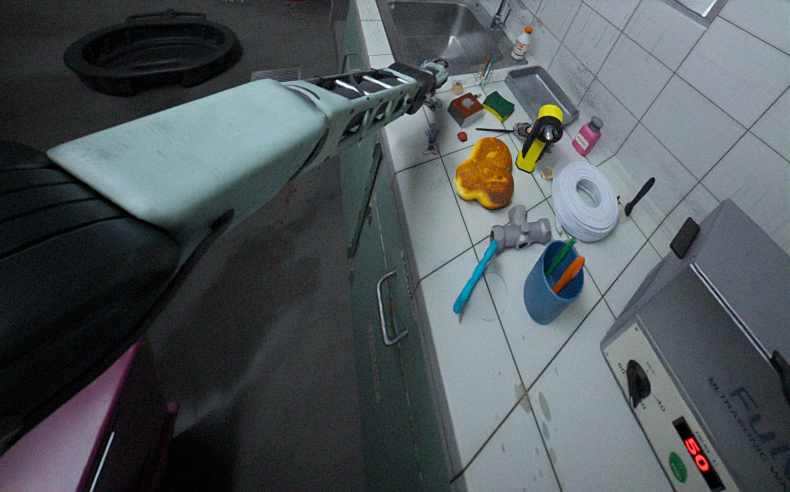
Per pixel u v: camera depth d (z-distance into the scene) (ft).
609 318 1.678
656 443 1.263
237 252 3.038
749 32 2.113
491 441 1.159
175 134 0.548
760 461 1.003
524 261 1.760
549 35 3.730
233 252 3.027
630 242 2.142
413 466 1.483
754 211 2.030
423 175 1.972
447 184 1.983
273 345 2.632
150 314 0.424
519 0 4.265
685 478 1.152
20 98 3.422
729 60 2.198
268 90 0.729
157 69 3.848
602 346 1.498
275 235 3.262
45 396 0.361
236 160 0.568
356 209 2.884
